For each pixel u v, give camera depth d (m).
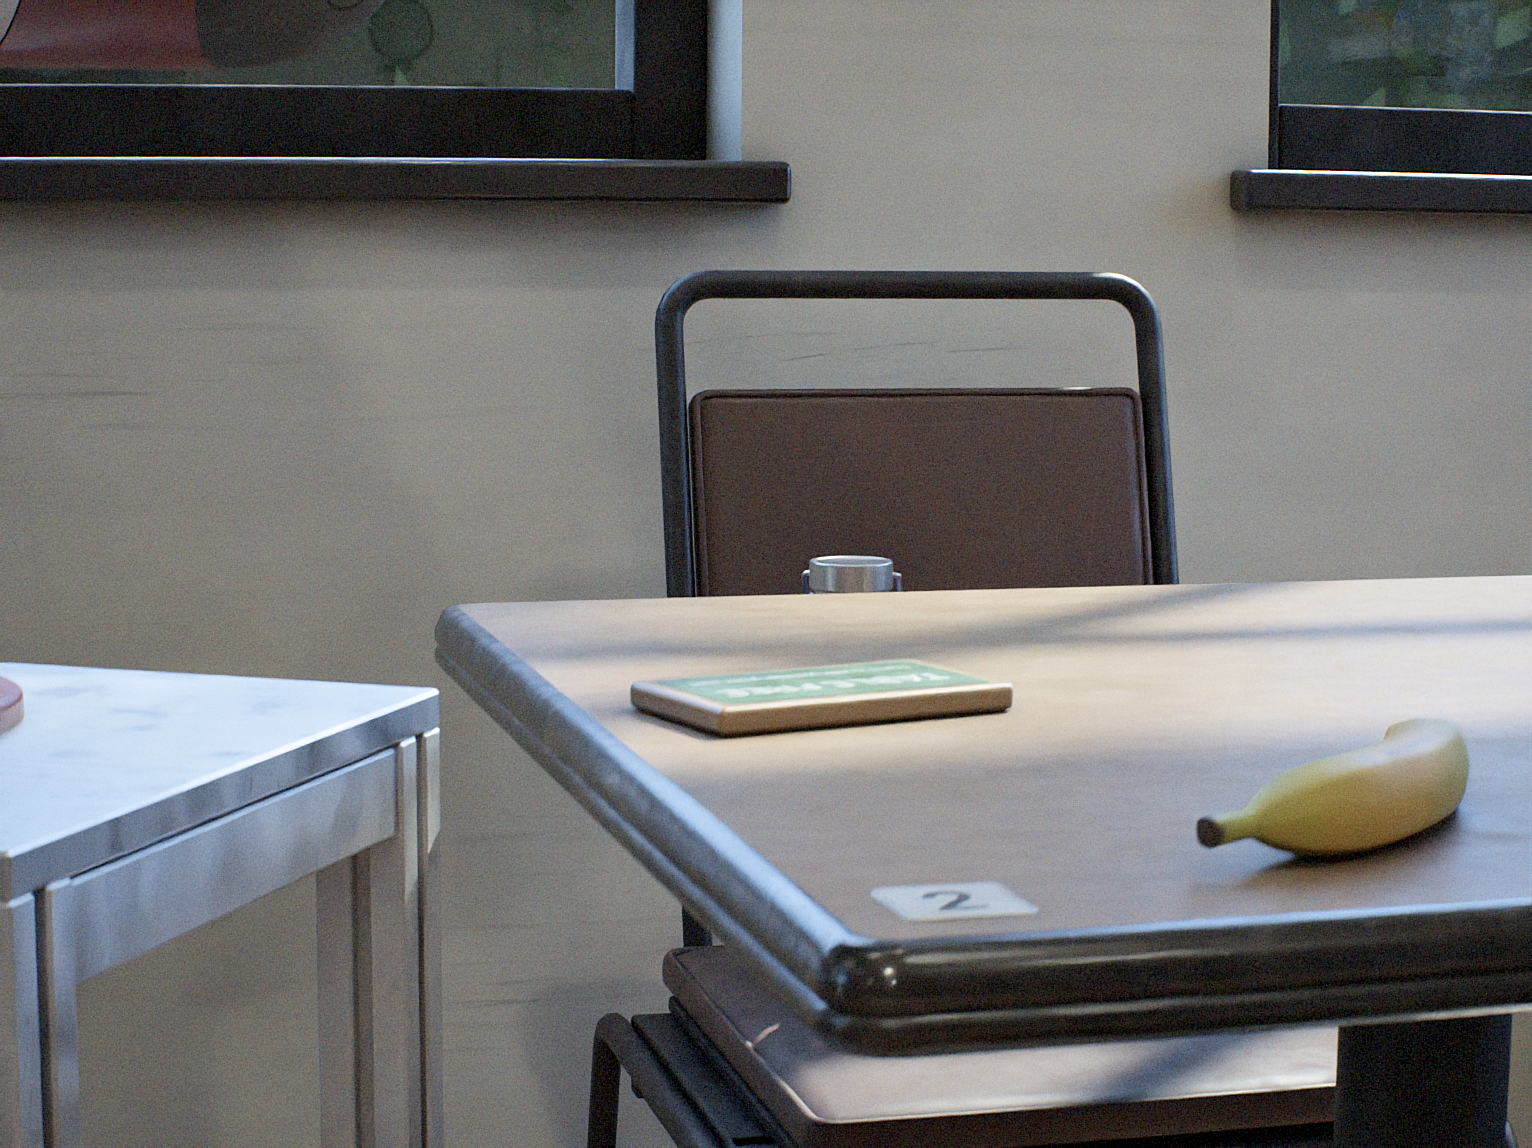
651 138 2.181
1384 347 2.247
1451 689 1.275
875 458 1.959
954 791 1.044
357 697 1.222
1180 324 2.201
